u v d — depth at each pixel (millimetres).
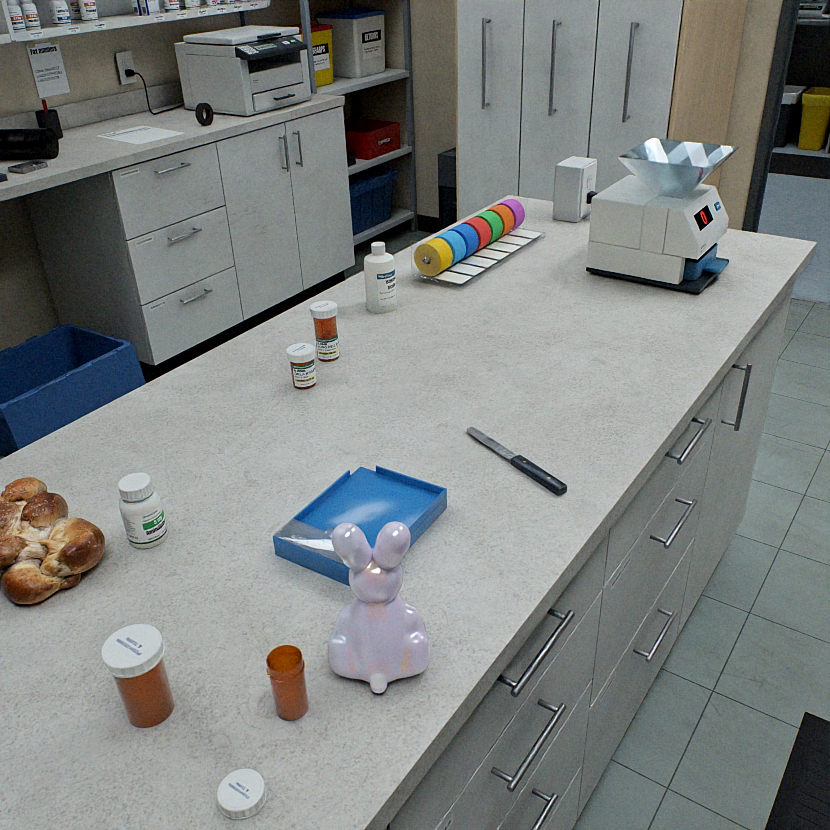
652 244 1671
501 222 1916
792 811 1666
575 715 1332
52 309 3522
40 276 3434
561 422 1269
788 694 1927
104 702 836
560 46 3166
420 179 4746
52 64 3227
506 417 1287
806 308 3774
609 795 1722
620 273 1742
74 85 3330
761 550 2362
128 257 3052
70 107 3320
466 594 952
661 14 2910
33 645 907
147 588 980
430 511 1052
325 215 3885
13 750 791
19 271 3352
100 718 819
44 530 1002
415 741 784
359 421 1292
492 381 1389
